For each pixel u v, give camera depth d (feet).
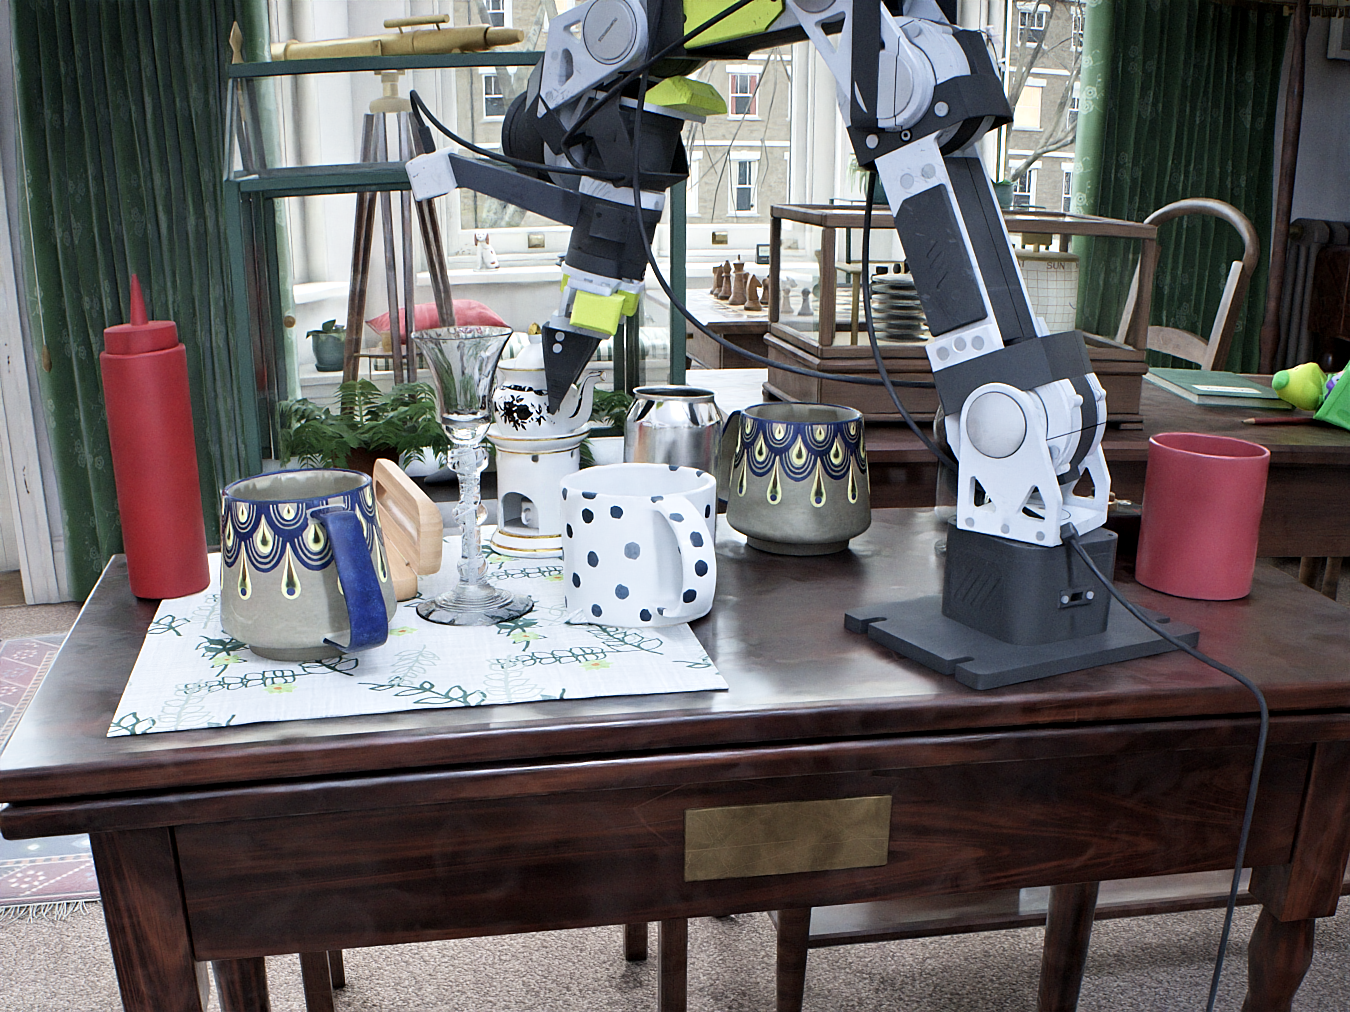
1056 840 2.871
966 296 2.561
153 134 9.675
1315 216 11.692
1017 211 5.068
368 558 2.558
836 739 2.577
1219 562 3.064
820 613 2.985
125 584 3.256
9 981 6.377
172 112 9.747
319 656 2.734
